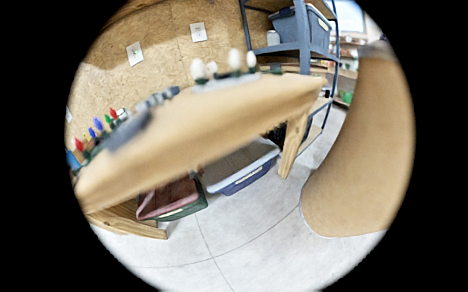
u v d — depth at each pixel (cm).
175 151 14.9
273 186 71.5
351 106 21.8
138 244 26.3
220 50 50.7
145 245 28.6
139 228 25.9
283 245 35.5
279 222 48.8
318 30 32.0
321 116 136.1
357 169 16.0
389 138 6.5
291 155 54.8
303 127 41.1
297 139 45.9
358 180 14.9
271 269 23.7
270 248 35.8
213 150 19.0
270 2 30.0
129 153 8.2
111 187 8.8
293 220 47.3
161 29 26.0
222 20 38.4
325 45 43.2
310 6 18.3
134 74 31.4
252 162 58.1
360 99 15.6
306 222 42.2
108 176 6.5
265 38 57.6
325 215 27.0
